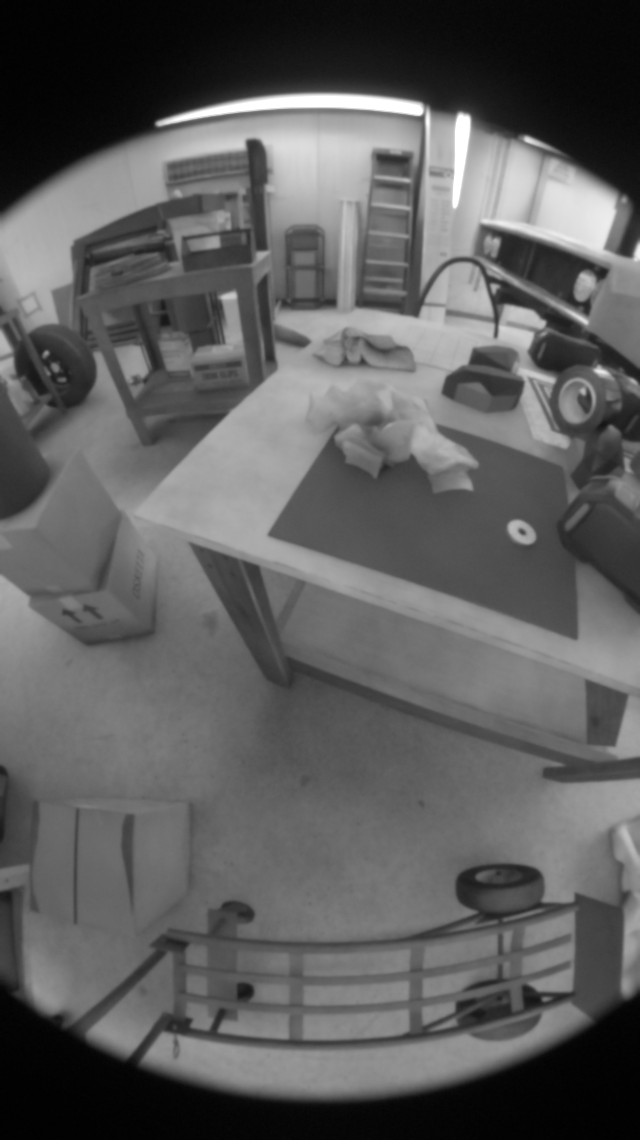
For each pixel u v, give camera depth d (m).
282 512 0.399
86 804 0.624
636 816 0.826
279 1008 0.463
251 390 1.499
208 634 1.175
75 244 2.148
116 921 0.465
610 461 0.405
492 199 1.978
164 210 0.875
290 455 0.461
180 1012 0.436
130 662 1.112
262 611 0.570
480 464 0.459
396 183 1.931
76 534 0.772
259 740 0.998
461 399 0.550
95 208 1.890
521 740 0.767
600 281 0.882
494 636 0.325
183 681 1.086
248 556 0.377
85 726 0.989
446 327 0.806
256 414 0.519
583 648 0.317
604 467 0.410
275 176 1.943
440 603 0.343
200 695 1.064
